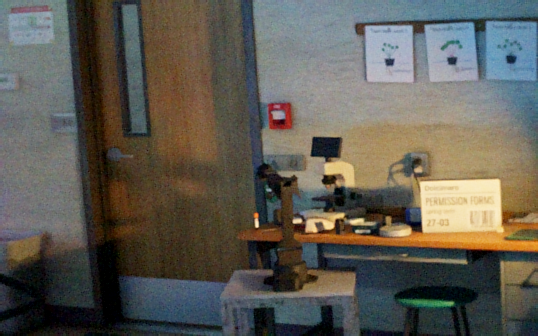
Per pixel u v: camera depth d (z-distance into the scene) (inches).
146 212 255.54
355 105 225.54
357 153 226.91
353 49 223.92
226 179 245.61
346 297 187.01
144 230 256.50
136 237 257.70
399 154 223.18
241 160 243.38
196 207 249.83
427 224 197.69
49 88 256.16
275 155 234.07
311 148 213.80
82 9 251.56
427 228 197.79
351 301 186.76
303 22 227.54
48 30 253.89
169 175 251.52
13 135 262.50
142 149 253.48
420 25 216.85
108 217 259.14
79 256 259.63
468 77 214.33
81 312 261.69
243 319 206.86
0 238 265.34
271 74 232.26
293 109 231.37
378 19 220.76
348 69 225.01
